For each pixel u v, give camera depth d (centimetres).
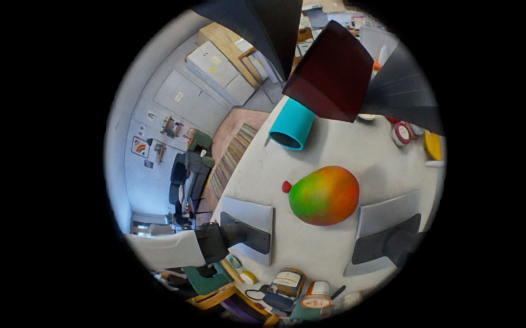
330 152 18.4
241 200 24.1
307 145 21.4
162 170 127.5
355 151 15.6
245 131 156.4
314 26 73.2
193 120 163.1
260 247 15.4
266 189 22.7
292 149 22.0
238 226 18.6
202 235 8.7
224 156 164.6
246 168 27.9
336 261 8.7
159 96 67.1
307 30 40.0
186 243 5.5
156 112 77.0
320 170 13.0
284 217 18.3
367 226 8.5
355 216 11.6
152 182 101.3
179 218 126.5
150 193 93.5
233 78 141.4
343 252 9.1
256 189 24.0
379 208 8.5
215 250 8.5
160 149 107.5
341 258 8.5
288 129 15.4
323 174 11.7
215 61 92.5
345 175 10.0
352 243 9.2
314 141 20.9
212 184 160.0
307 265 10.9
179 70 71.3
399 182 7.7
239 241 15.6
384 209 7.7
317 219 9.5
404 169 7.4
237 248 18.5
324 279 6.8
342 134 18.0
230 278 12.1
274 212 19.7
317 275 8.3
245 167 28.2
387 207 7.4
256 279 12.1
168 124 113.8
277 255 14.9
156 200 110.7
